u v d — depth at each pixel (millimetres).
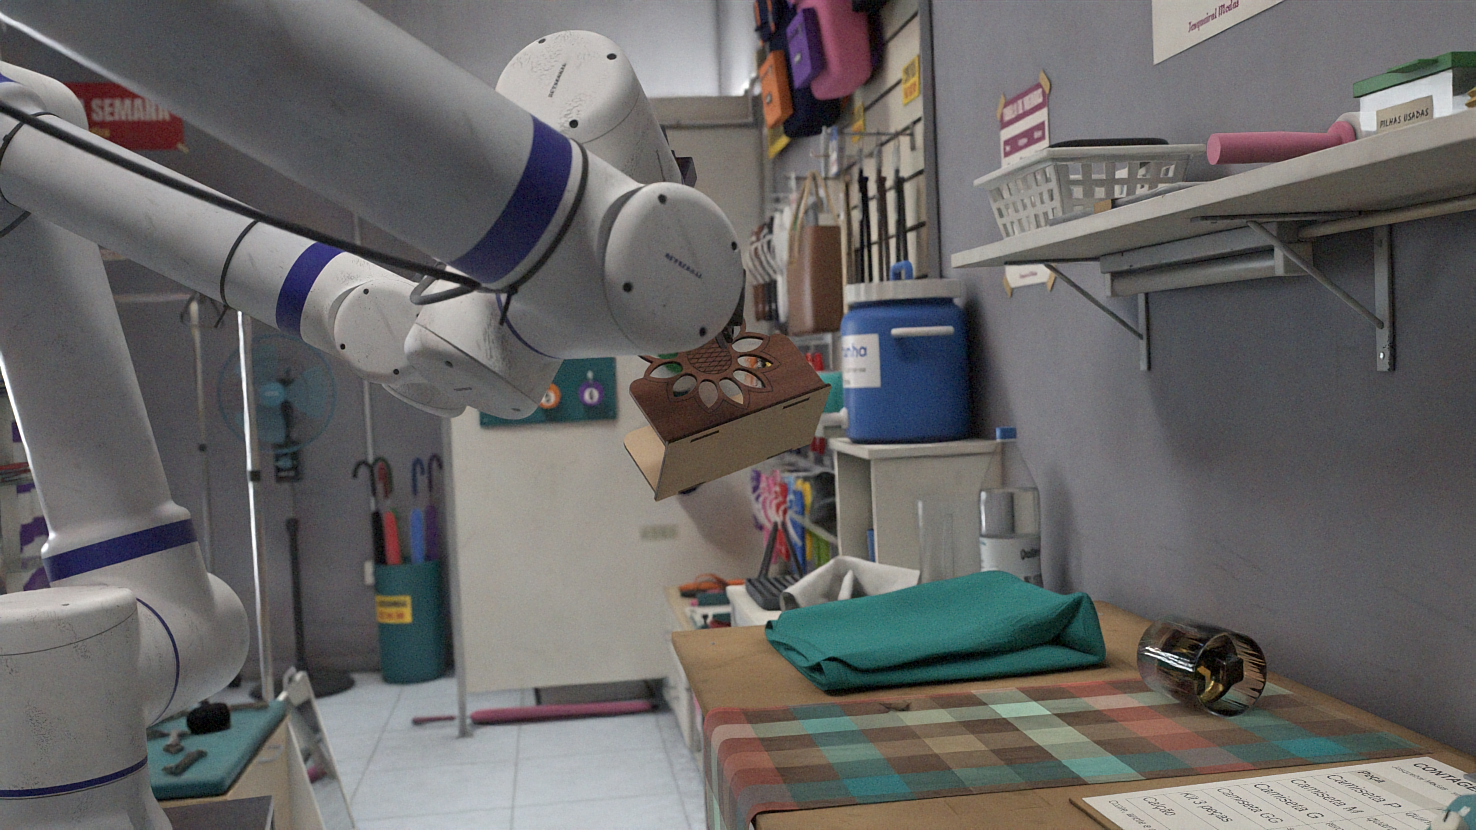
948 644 1460
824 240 3126
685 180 1133
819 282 3128
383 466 5068
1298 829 958
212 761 2654
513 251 747
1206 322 1560
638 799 3678
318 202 5334
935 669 1450
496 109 731
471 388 911
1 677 1278
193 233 1298
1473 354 1113
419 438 5422
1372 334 1247
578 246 758
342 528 5396
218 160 5277
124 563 1456
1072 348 1963
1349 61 1260
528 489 4402
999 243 1592
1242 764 1128
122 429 1490
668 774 3889
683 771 3911
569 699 4793
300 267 1292
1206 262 1420
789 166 4103
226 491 5330
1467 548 1132
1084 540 1956
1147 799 1038
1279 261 1264
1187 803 1024
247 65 651
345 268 1299
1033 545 2014
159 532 1483
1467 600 1136
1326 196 1068
